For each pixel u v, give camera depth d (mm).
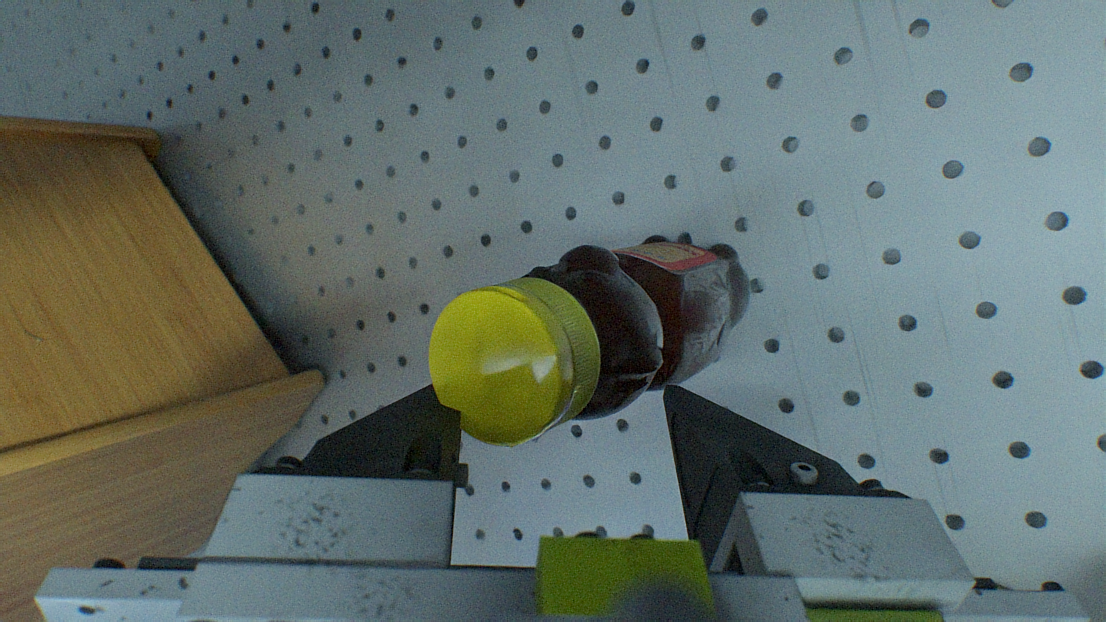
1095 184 221
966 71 235
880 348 260
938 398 253
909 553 138
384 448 155
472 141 342
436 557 126
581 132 311
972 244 251
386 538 128
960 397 249
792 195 269
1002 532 248
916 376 255
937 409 253
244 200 437
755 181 275
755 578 128
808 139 263
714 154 282
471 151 343
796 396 278
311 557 123
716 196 284
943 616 139
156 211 426
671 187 300
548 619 107
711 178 284
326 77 387
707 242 289
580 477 336
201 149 452
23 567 350
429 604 117
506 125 341
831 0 253
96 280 367
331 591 117
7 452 280
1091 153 221
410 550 126
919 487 260
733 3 270
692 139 286
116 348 348
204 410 347
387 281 384
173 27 450
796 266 272
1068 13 219
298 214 413
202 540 502
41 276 348
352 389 410
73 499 327
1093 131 220
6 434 290
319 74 389
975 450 249
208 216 458
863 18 248
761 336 282
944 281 247
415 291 374
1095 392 229
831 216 263
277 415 407
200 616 111
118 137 443
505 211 338
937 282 248
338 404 418
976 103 235
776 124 268
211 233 459
